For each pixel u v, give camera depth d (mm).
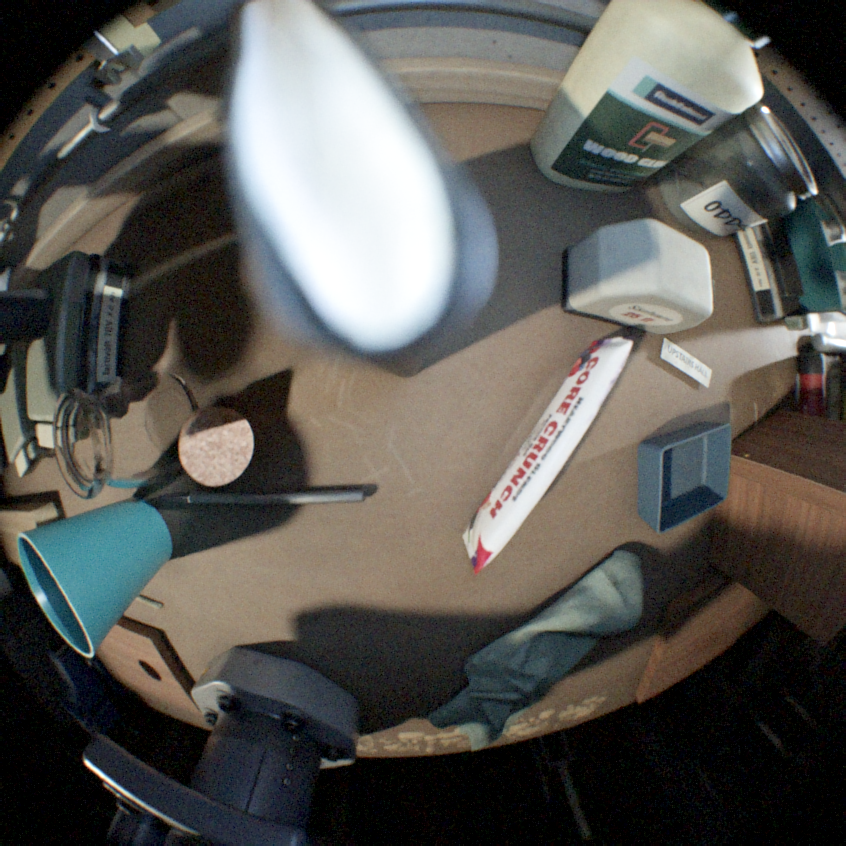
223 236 158
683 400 192
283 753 139
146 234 150
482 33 83
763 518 150
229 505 189
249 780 101
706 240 170
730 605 222
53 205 81
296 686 185
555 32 71
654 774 944
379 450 187
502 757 1552
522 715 242
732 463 183
